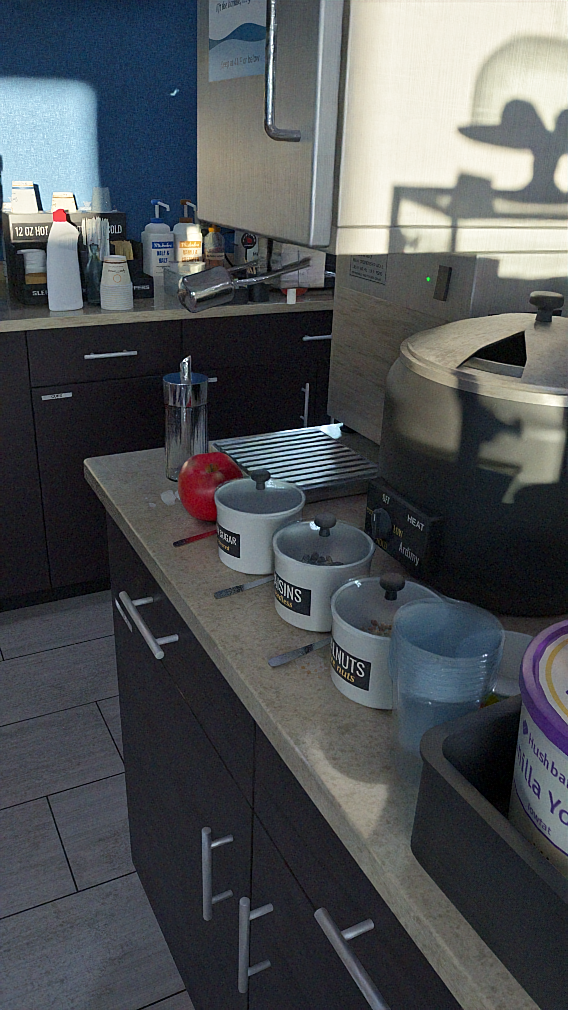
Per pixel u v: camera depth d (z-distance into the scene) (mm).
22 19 2343
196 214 2841
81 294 2183
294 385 2544
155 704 1109
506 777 550
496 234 934
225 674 738
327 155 795
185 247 2568
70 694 2125
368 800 570
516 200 927
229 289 955
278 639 755
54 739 1960
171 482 1092
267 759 746
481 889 455
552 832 435
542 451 687
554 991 410
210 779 928
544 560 730
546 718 415
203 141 1025
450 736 499
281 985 825
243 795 830
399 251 880
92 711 2065
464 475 726
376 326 1146
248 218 944
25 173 2527
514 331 753
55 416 2215
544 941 411
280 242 953
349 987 662
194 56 2621
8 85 2400
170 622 967
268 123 783
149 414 2348
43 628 2407
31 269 2277
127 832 1702
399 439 785
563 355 713
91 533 2415
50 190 2584
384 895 521
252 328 2393
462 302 971
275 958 828
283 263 963
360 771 597
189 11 2555
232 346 2386
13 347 2085
